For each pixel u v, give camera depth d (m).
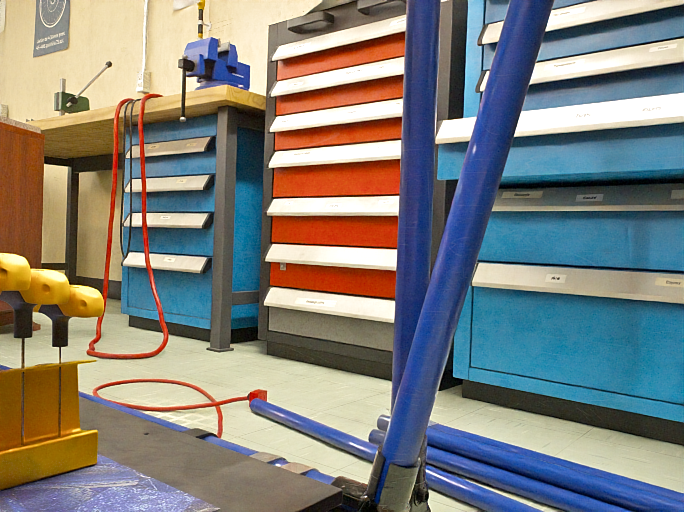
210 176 2.010
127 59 3.257
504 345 1.348
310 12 1.737
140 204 2.272
